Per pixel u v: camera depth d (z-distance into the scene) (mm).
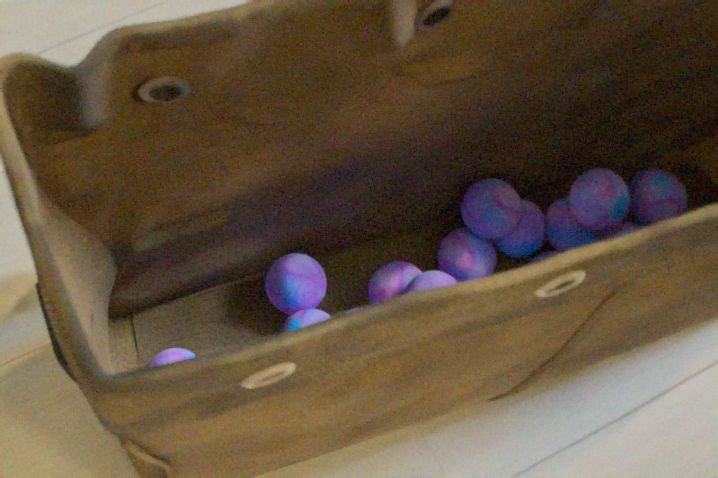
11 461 589
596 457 575
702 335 594
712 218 326
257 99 403
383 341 344
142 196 462
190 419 363
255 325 605
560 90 491
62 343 357
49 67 332
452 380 452
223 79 379
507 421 584
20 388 602
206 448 446
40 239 314
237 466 506
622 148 596
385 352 369
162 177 452
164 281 575
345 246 614
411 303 314
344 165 509
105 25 673
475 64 429
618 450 576
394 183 554
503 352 434
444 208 607
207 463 484
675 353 591
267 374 331
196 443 424
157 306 611
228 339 603
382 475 578
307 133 455
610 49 456
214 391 343
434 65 420
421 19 375
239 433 427
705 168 625
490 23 394
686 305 471
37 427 595
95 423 594
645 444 576
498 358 442
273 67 382
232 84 385
